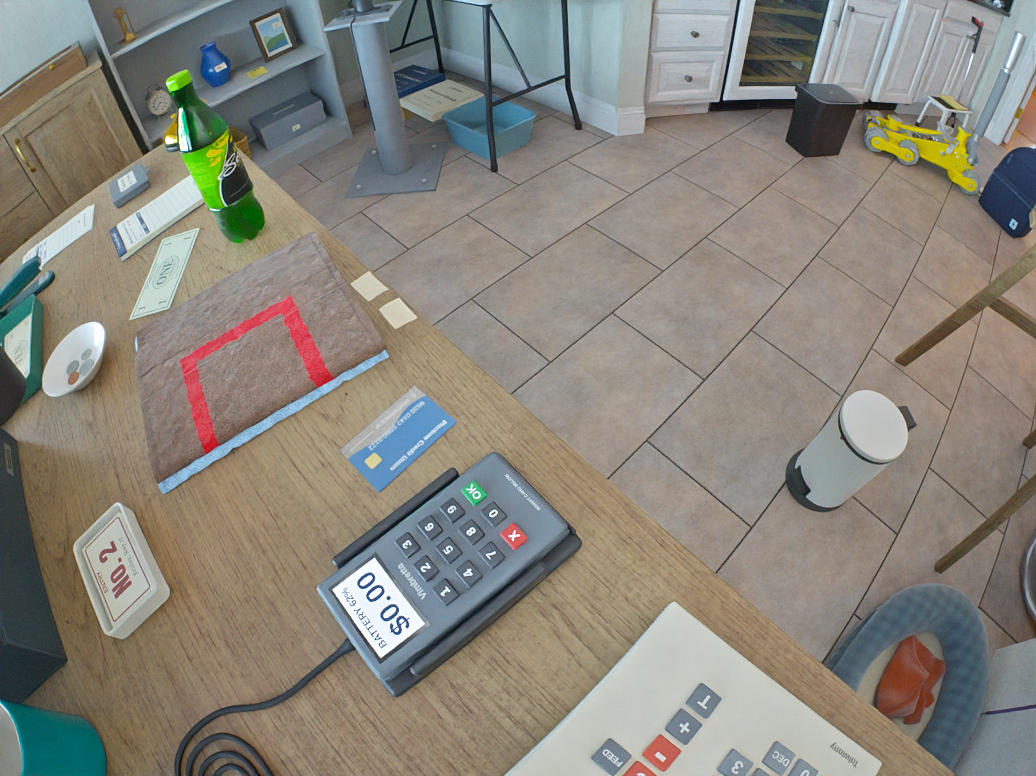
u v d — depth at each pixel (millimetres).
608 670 305
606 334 1425
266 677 300
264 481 391
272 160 1943
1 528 303
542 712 291
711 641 290
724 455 1201
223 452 402
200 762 257
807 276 1545
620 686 271
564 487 383
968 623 771
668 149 1987
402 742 279
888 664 813
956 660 757
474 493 339
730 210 1743
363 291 508
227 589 337
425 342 467
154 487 386
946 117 2278
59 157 1178
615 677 275
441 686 302
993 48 1943
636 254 1612
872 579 989
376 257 1649
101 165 1325
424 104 2034
